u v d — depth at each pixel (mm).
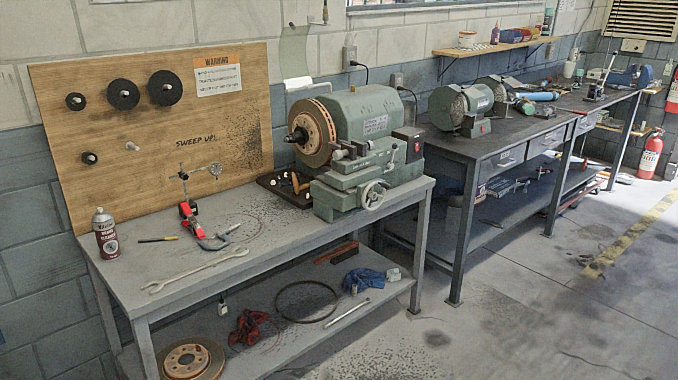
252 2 1880
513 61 3435
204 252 1597
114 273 1482
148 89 1634
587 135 4657
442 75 2908
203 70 1795
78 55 1529
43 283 1695
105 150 1648
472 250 2685
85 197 1656
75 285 1777
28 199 1570
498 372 2143
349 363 2184
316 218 1824
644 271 2884
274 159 2226
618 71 3481
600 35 4313
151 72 1666
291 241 1669
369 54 2420
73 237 1712
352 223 1892
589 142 4660
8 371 1715
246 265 1560
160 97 1667
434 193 3307
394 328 2402
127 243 1645
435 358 2217
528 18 3377
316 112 1847
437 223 2969
